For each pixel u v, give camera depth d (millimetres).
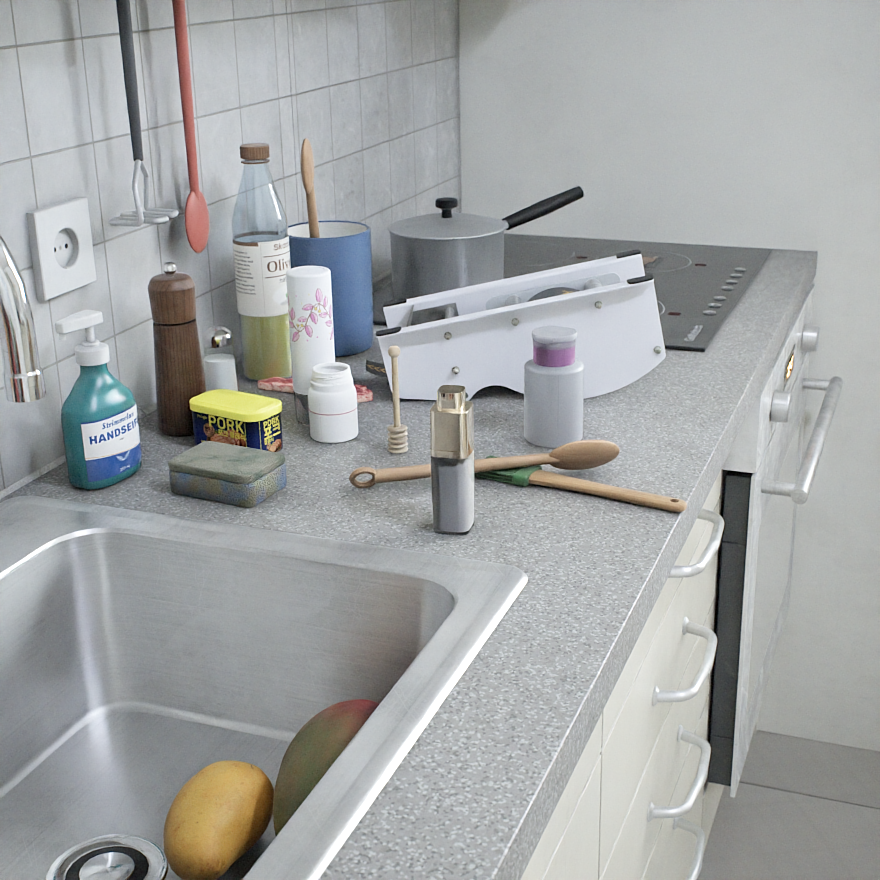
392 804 793
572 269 1537
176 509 1217
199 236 1470
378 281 2022
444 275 1809
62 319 1216
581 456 1260
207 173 1537
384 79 1976
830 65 2055
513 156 2284
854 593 2328
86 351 1235
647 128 2187
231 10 1549
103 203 1355
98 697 1209
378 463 1314
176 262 1496
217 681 1180
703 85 2132
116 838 1038
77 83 1295
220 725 1186
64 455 1339
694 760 1725
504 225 1855
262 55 1628
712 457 1321
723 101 2130
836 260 2150
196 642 1177
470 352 1466
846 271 2150
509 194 2310
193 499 1238
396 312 1559
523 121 2257
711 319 1760
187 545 1152
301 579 1119
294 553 1118
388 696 903
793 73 2078
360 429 1407
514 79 2239
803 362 2112
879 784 2320
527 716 880
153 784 1106
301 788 954
